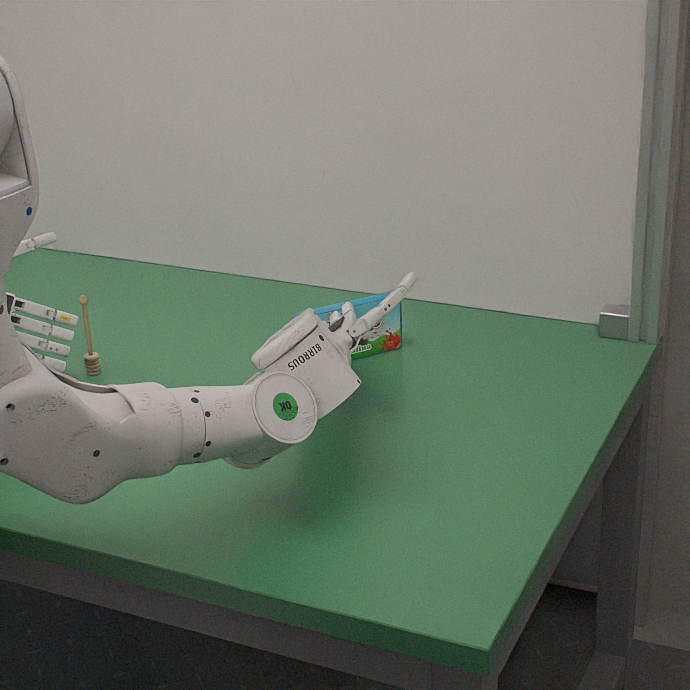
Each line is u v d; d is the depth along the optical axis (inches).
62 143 79.07
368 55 67.87
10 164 40.57
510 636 47.74
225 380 63.91
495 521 51.03
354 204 71.88
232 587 47.70
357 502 52.76
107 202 79.40
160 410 46.24
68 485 43.58
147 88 74.74
